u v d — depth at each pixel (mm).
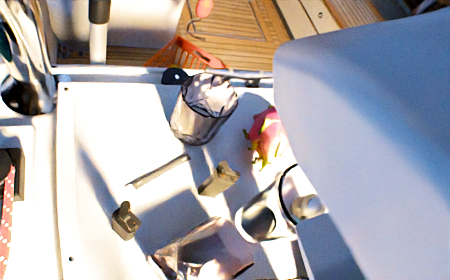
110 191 375
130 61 1524
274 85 72
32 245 324
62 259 317
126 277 333
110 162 393
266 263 402
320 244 91
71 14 733
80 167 375
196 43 1761
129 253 348
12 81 429
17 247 315
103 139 405
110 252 340
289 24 2119
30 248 320
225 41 1862
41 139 415
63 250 322
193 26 1827
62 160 372
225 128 488
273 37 2064
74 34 802
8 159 310
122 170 394
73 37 812
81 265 322
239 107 522
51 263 344
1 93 414
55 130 429
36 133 416
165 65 1594
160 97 473
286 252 421
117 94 448
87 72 466
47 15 1046
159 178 407
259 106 540
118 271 333
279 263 409
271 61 1929
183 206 400
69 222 340
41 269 337
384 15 3061
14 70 359
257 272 392
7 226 283
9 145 365
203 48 1761
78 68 456
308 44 51
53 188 390
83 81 486
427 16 62
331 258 84
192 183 420
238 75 561
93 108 421
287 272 406
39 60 360
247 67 1819
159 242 367
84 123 406
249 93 548
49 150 412
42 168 397
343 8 1757
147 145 424
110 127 417
